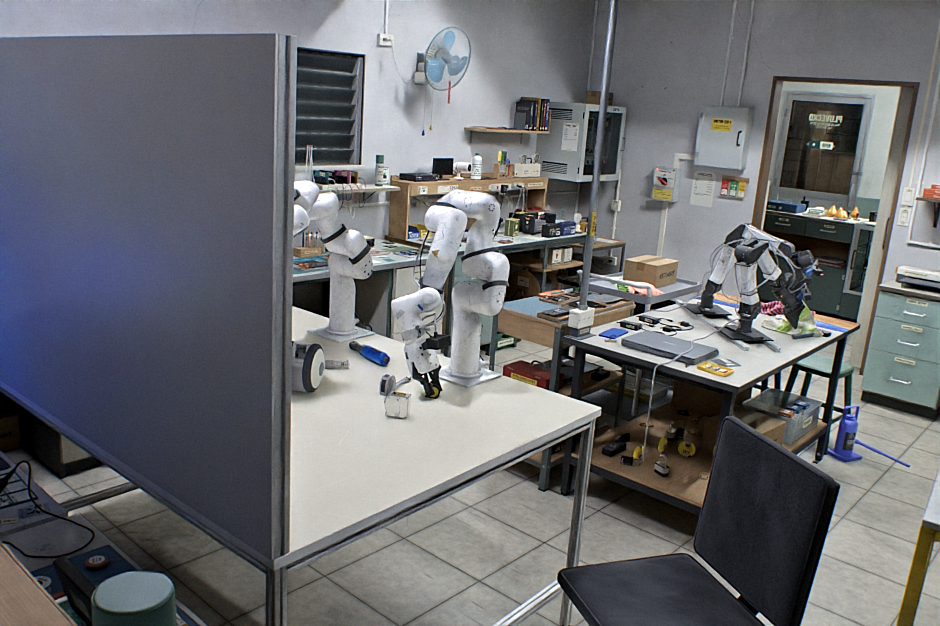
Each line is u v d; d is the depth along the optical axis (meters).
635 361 3.248
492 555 3.130
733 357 3.335
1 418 3.629
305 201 2.565
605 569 2.236
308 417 2.278
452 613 2.754
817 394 5.277
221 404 1.598
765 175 6.075
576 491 2.571
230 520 1.644
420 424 2.285
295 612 2.698
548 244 5.853
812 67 5.681
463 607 2.792
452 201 2.597
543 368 3.757
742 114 5.961
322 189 4.808
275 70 1.338
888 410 5.061
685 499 3.245
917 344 4.877
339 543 1.732
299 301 5.090
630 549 3.240
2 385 2.390
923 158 5.272
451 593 2.868
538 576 3.009
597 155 3.290
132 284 1.760
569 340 3.452
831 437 4.555
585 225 6.715
